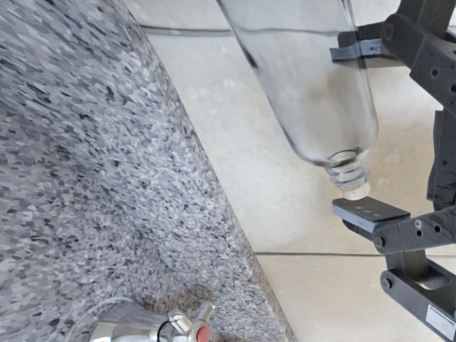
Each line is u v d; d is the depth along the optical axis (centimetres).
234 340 43.6
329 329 44.4
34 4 18.8
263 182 28.0
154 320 27.5
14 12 19.2
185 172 25.2
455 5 11.6
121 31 19.1
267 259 34.9
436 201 11.6
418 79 10.4
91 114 22.3
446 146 10.8
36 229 23.2
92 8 18.4
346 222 17.1
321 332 45.0
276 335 42.1
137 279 29.9
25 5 18.9
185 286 35.6
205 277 34.3
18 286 22.7
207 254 31.7
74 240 24.9
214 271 33.5
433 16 11.4
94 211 26.1
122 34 19.1
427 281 15.6
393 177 27.0
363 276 36.2
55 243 24.0
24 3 18.9
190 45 20.8
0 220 22.1
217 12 19.5
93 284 26.2
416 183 27.3
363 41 12.8
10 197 22.4
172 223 29.0
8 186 22.3
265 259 34.9
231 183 28.2
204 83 22.4
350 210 15.9
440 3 11.2
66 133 23.5
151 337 26.9
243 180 27.9
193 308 37.6
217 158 26.5
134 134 23.1
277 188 28.4
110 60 19.9
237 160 26.6
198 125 24.6
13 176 22.5
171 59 21.4
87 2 18.3
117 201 27.5
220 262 32.5
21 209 22.7
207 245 30.8
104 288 27.0
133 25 19.8
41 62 20.5
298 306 40.9
